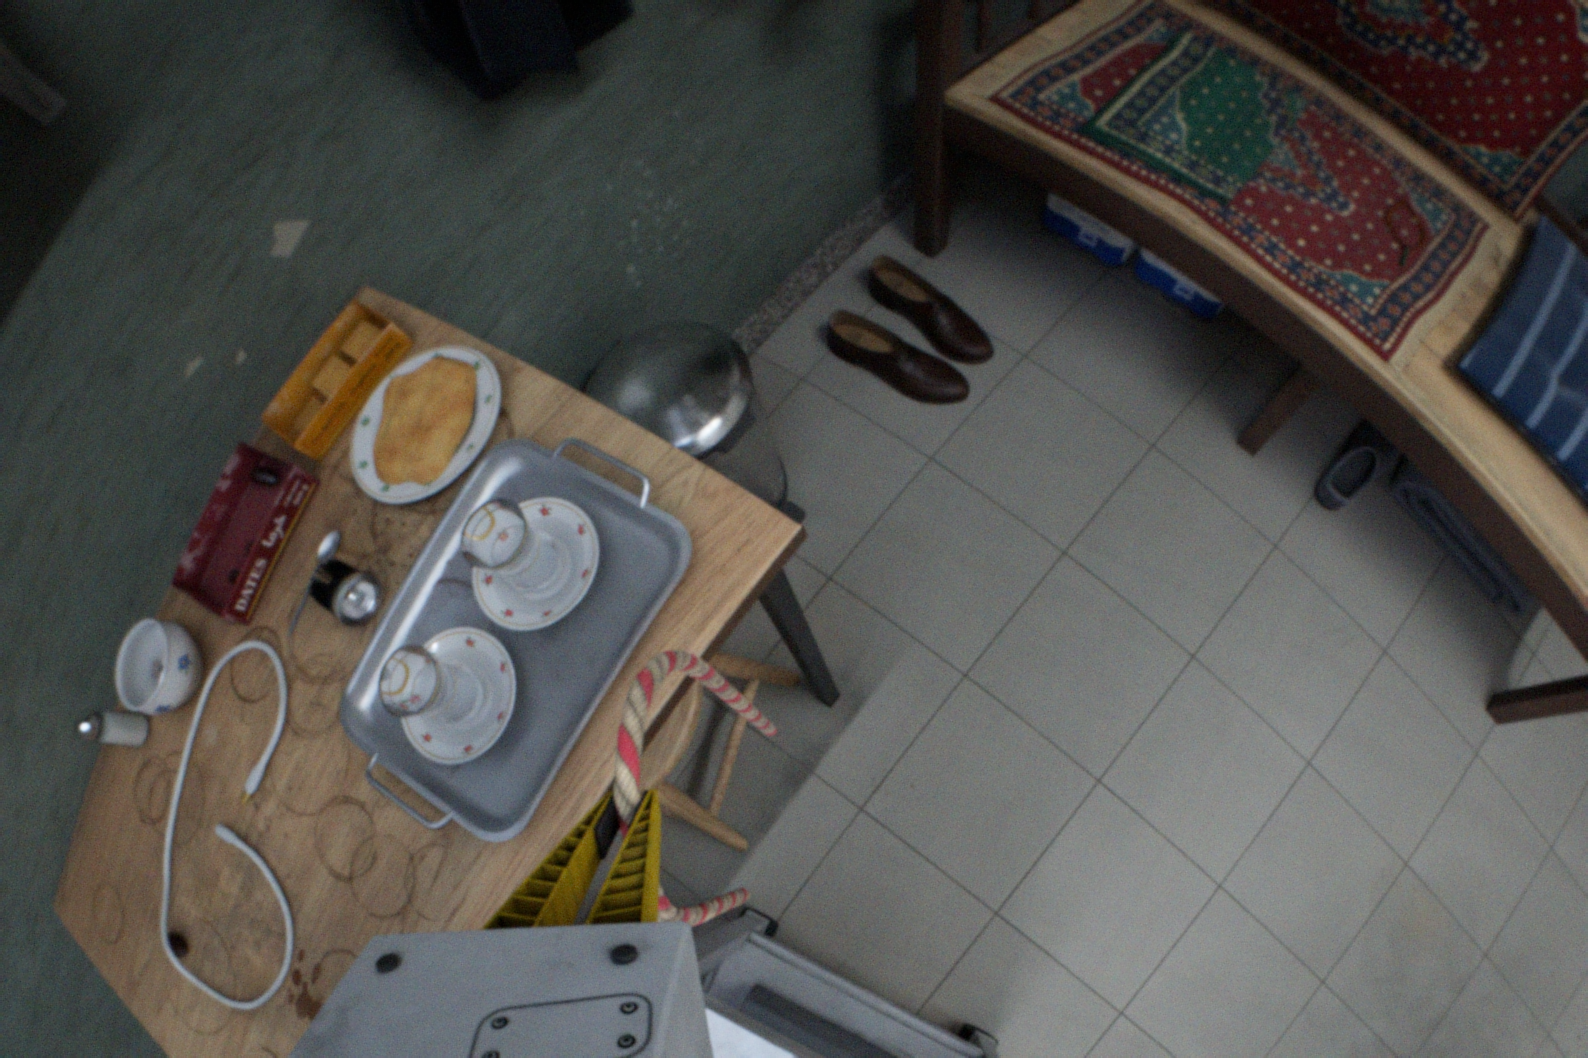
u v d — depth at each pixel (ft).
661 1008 0.485
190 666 1.728
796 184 2.804
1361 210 2.287
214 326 1.286
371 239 1.497
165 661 1.629
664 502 1.746
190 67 0.620
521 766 1.863
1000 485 3.918
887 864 4.296
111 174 0.685
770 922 4.204
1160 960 4.339
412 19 0.839
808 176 2.806
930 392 3.745
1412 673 3.994
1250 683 4.059
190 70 0.626
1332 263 2.368
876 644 4.097
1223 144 2.246
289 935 1.939
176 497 1.595
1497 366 2.279
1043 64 2.201
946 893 4.313
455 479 1.736
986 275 3.666
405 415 1.615
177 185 0.852
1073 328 3.716
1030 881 4.288
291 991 1.993
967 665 4.103
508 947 0.538
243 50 0.680
